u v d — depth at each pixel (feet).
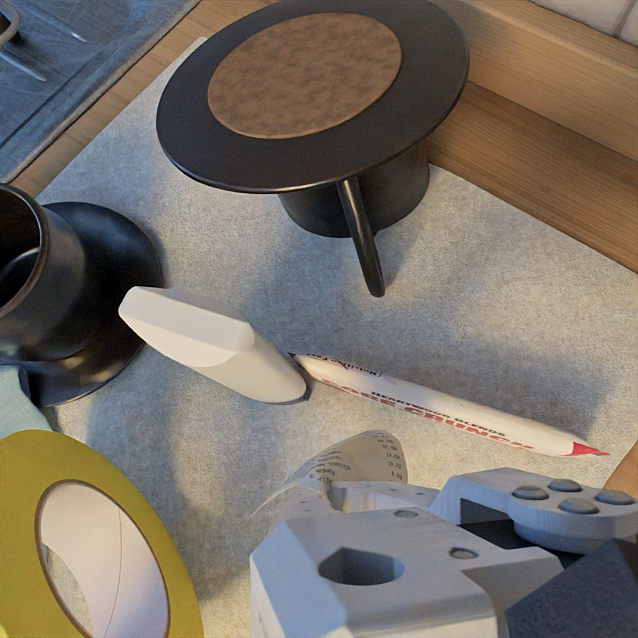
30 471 0.693
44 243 0.839
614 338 0.956
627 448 0.899
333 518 0.326
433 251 1.041
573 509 0.299
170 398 1.004
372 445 0.671
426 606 0.218
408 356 0.987
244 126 0.791
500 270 1.017
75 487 0.775
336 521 0.320
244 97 0.828
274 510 0.922
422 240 1.048
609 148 1.078
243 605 0.890
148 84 1.258
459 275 1.022
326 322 1.020
